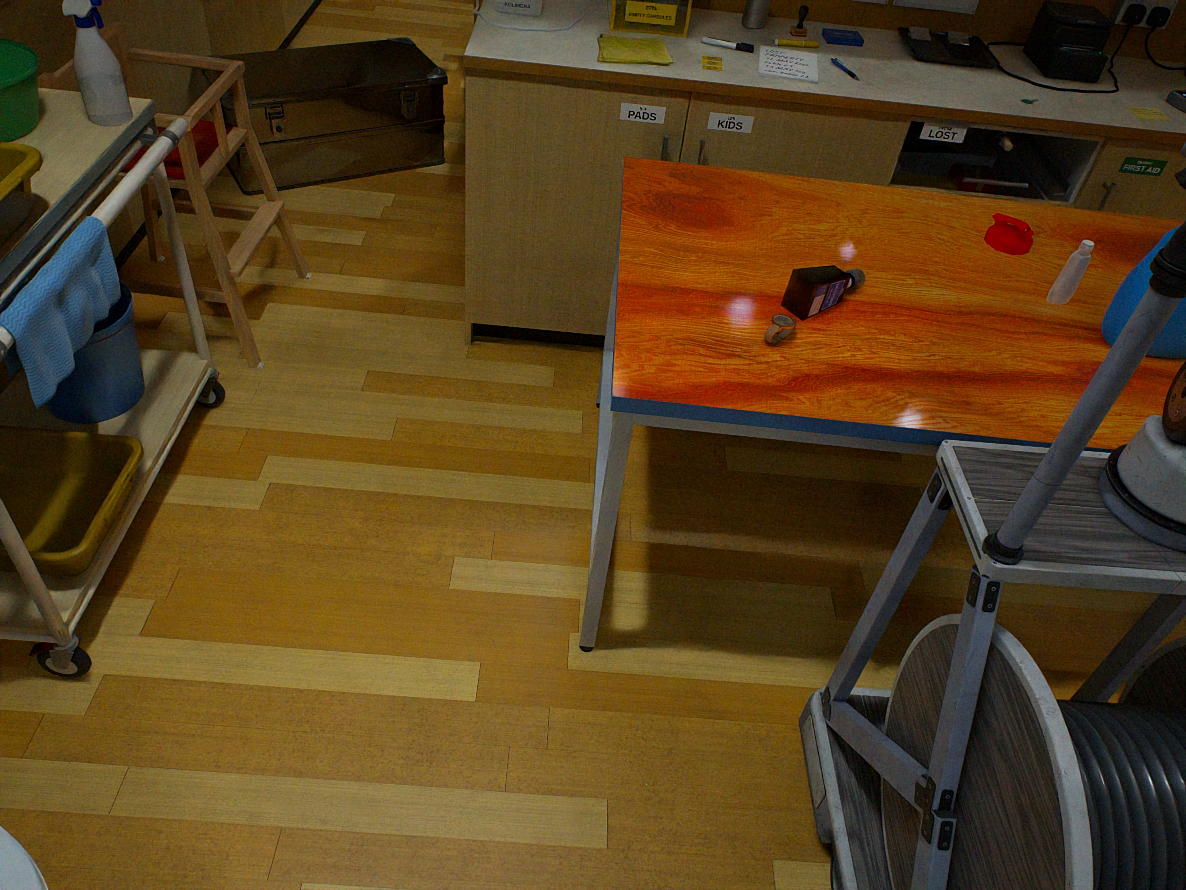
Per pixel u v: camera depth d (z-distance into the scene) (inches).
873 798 64.78
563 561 85.64
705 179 81.54
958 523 94.64
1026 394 62.56
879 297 69.87
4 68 69.62
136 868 62.22
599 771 70.66
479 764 70.12
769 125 88.18
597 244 97.69
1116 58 101.63
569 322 104.81
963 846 49.95
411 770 69.23
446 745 70.99
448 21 186.93
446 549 85.31
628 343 62.36
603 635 79.97
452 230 127.16
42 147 66.83
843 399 60.16
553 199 94.18
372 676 74.78
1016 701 45.79
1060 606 87.62
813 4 99.82
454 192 135.09
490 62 84.06
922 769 53.62
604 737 72.81
